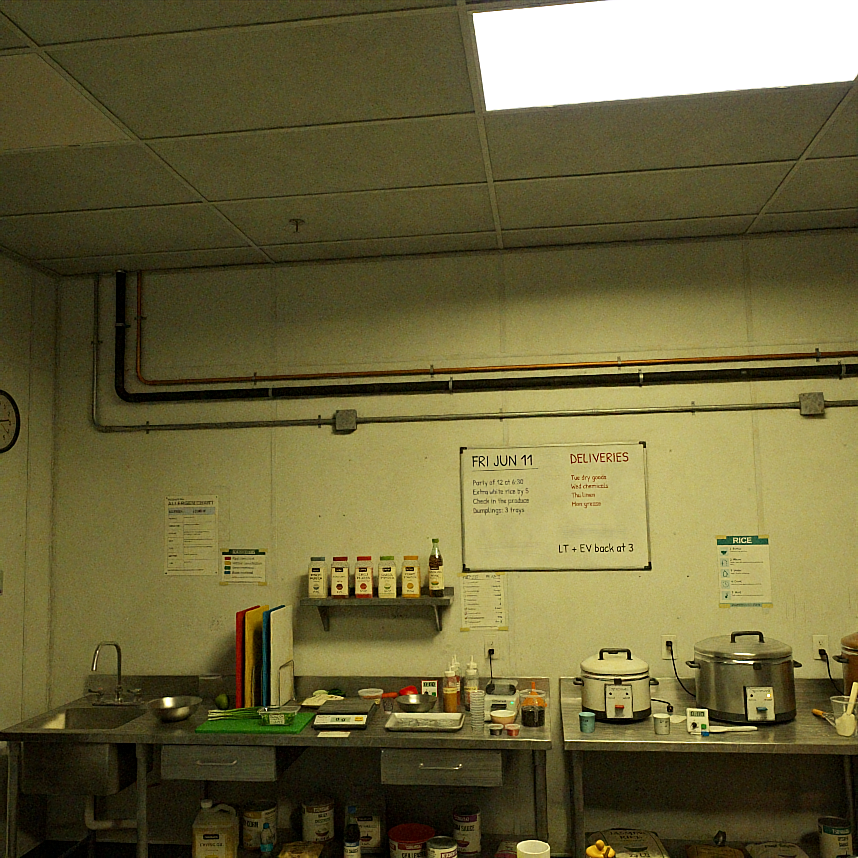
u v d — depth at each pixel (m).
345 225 3.911
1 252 4.150
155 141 2.977
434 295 4.343
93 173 3.262
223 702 3.928
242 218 3.790
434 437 4.277
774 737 3.297
